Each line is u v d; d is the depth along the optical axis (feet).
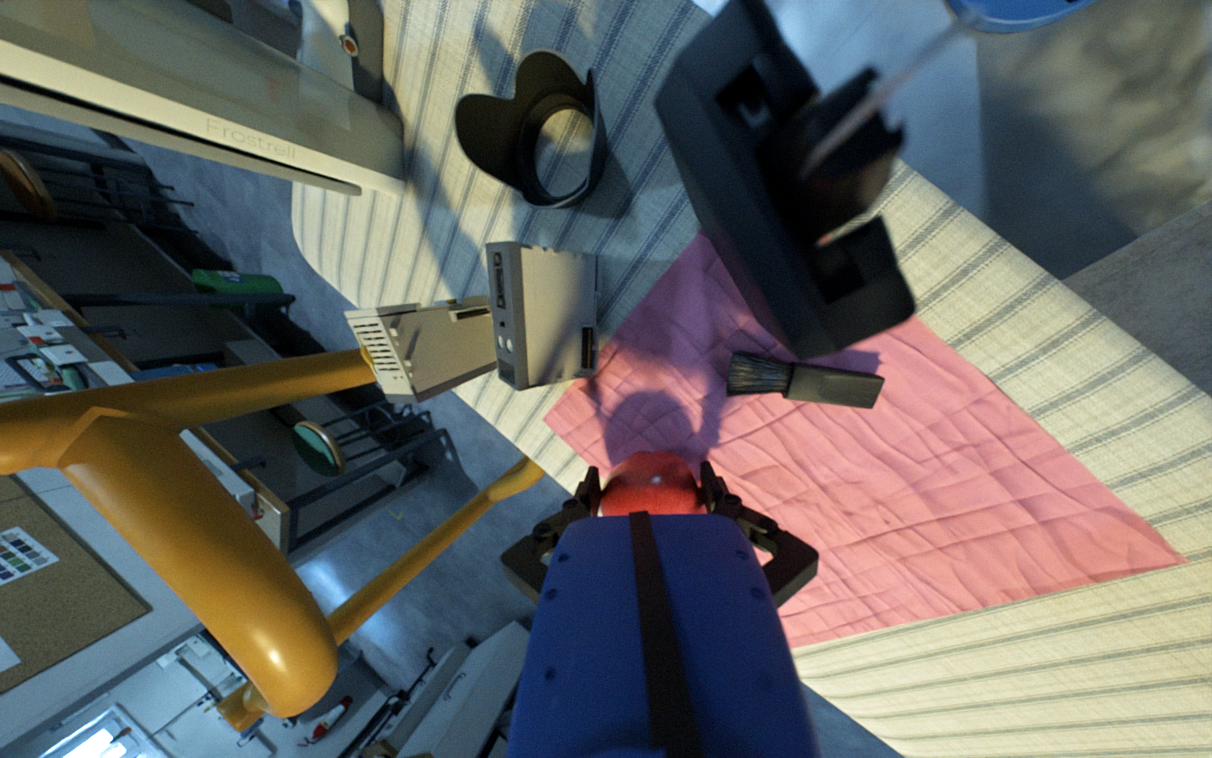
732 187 0.221
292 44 0.835
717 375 0.674
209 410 1.321
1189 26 0.596
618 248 0.654
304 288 5.631
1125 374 0.464
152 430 1.167
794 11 0.769
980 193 0.769
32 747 9.304
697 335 0.658
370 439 5.415
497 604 7.419
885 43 0.736
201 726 11.017
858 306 0.216
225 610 1.138
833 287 0.228
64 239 5.625
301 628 1.311
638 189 0.600
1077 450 0.510
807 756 0.227
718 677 0.270
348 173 0.650
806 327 0.237
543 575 0.461
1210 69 0.605
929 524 0.630
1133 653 0.588
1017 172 0.736
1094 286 2.286
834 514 0.694
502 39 0.590
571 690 0.271
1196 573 0.513
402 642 11.008
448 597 8.261
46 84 0.374
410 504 7.152
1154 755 0.642
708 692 0.259
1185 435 0.464
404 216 0.820
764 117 0.208
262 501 3.465
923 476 0.602
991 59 0.691
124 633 3.284
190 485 1.170
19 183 4.571
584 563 0.414
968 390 0.529
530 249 0.511
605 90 0.561
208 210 5.805
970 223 0.467
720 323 0.633
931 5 0.693
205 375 1.340
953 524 0.614
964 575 0.642
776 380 0.597
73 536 3.520
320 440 4.169
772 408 0.658
